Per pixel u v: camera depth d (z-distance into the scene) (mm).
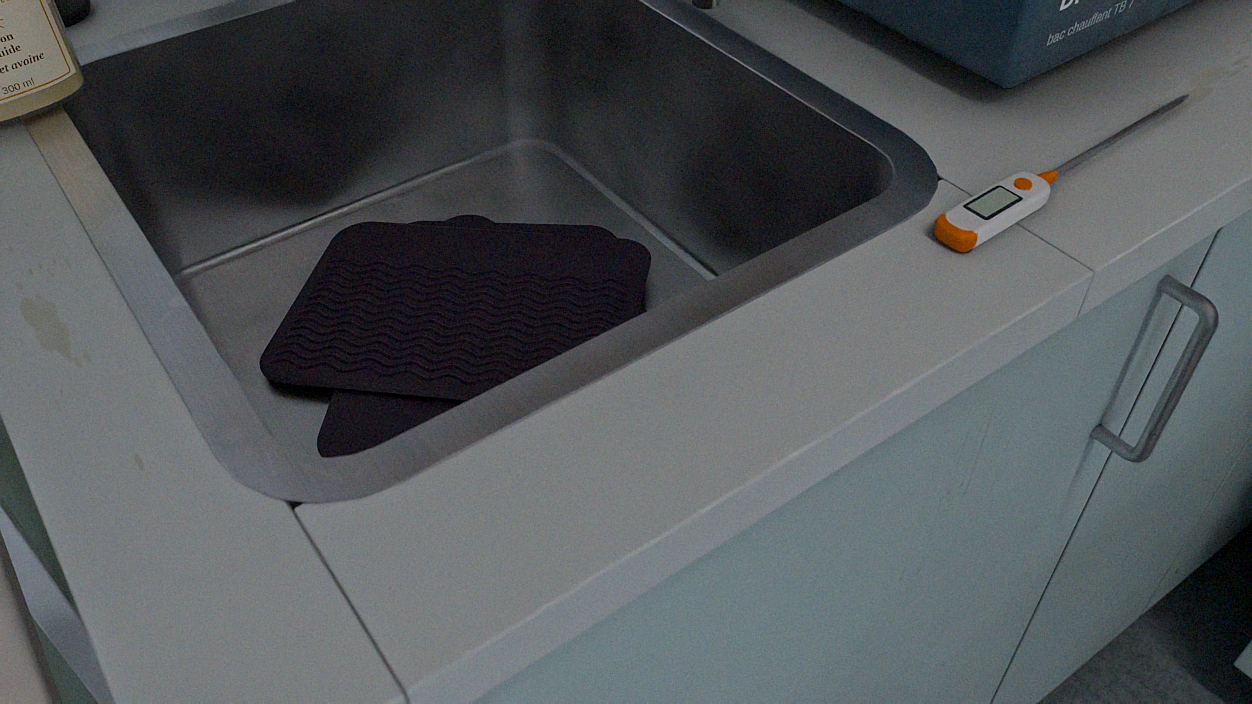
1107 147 546
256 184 729
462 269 712
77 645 973
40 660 497
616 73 725
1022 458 637
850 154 566
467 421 415
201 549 375
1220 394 842
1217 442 939
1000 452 607
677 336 448
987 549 704
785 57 617
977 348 447
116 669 342
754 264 481
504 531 379
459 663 344
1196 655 1304
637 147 740
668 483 393
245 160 715
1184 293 591
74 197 526
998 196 498
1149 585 1155
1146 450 661
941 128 561
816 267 481
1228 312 720
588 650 441
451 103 787
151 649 347
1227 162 535
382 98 751
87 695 1139
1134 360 657
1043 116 568
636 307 677
